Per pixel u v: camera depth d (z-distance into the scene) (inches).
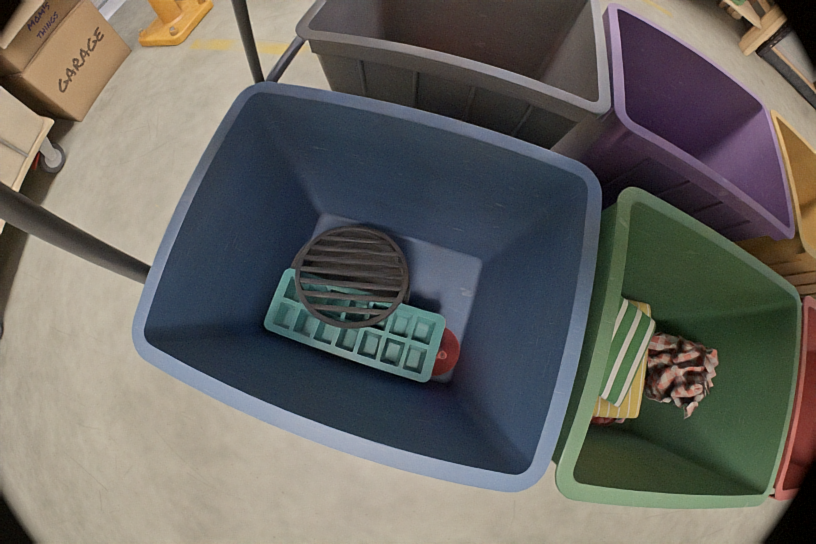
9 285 21.84
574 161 10.93
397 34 22.36
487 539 18.18
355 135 13.11
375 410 11.63
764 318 11.77
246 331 16.71
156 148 25.27
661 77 16.71
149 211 23.75
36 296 21.69
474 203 15.64
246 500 18.66
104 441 18.97
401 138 12.43
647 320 16.11
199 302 12.41
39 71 18.22
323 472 19.42
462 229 19.05
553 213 13.27
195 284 11.89
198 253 11.64
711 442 12.40
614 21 13.43
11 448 17.43
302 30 12.48
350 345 18.19
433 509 18.84
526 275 14.42
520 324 13.37
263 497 18.79
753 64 32.48
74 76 22.92
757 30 27.78
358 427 9.50
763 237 14.10
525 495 18.99
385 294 22.07
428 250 22.89
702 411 14.08
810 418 11.82
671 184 13.85
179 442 19.47
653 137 11.41
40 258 22.64
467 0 17.77
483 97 14.11
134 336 9.26
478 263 22.69
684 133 19.69
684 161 11.24
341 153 14.86
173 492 18.41
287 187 17.37
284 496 18.88
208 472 19.04
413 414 12.45
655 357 18.13
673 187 13.93
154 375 20.60
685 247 11.69
